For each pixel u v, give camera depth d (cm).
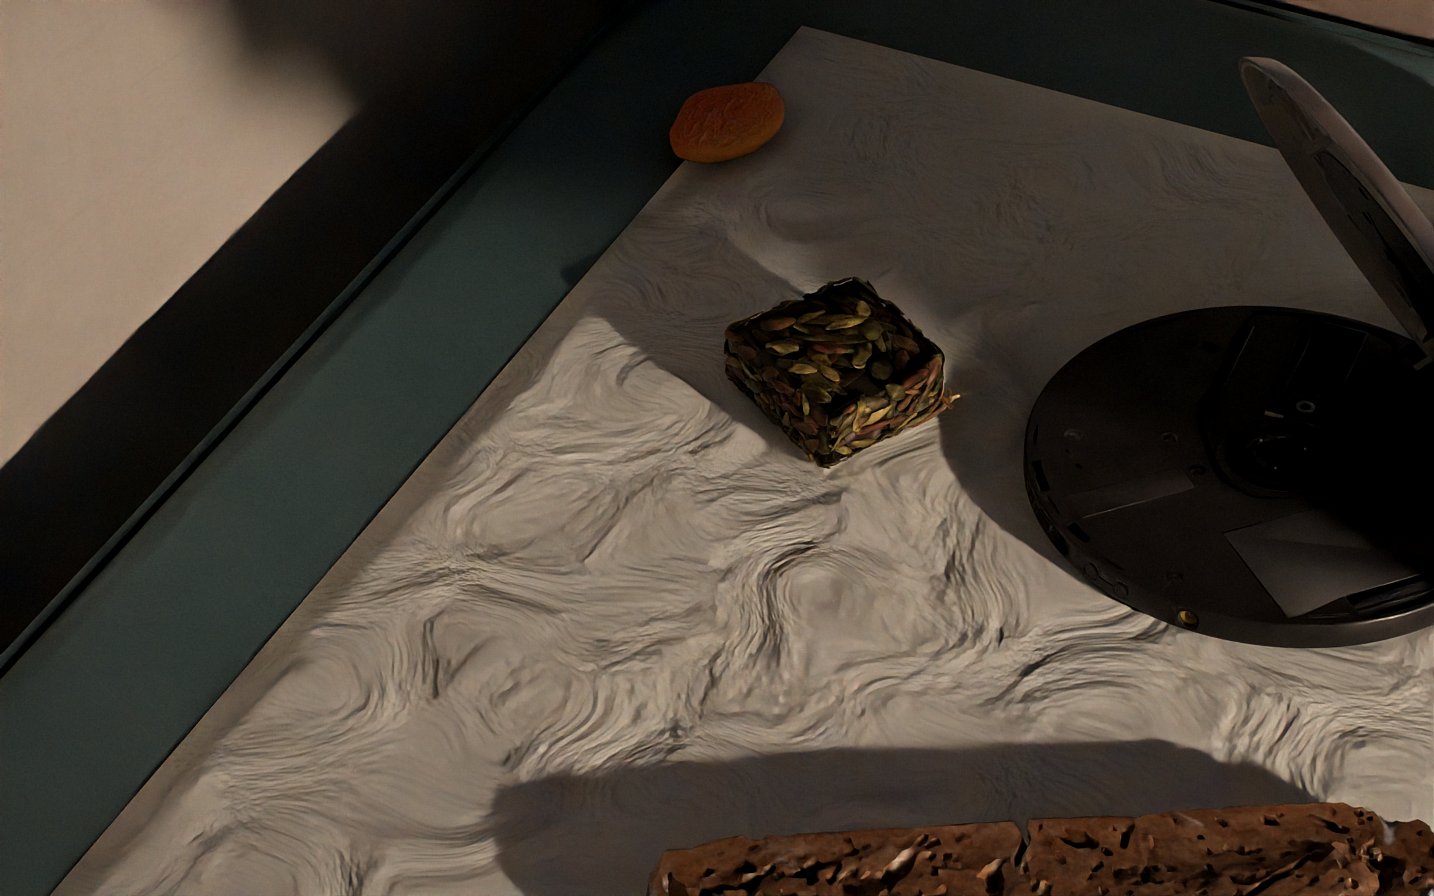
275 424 98.8
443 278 104.0
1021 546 94.9
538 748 89.0
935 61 112.7
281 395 100.0
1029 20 114.6
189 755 88.7
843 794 87.8
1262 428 97.1
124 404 105.7
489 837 86.6
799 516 95.8
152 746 89.0
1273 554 93.3
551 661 91.4
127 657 91.5
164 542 95.0
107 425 105.1
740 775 88.3
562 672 91.1
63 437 103.0
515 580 93.8
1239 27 114.4
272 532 95.3
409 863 85.9
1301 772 88.4
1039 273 104.2
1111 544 93.6
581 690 90.6
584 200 106.9
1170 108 110.8
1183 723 89.7
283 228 111.7
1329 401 99.3
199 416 110.0
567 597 93.3
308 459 97.6
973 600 93.3
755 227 105.9
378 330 102.1
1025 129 109.8
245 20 106.0
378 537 95.1
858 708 90.1
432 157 119.7
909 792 87.9
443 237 105.6
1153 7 115.3
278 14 107.7
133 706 90.1
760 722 89.7
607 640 92.0
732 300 103.1
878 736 89.4
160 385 107.3
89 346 103.0
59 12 96.7
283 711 90.0
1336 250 105.1
